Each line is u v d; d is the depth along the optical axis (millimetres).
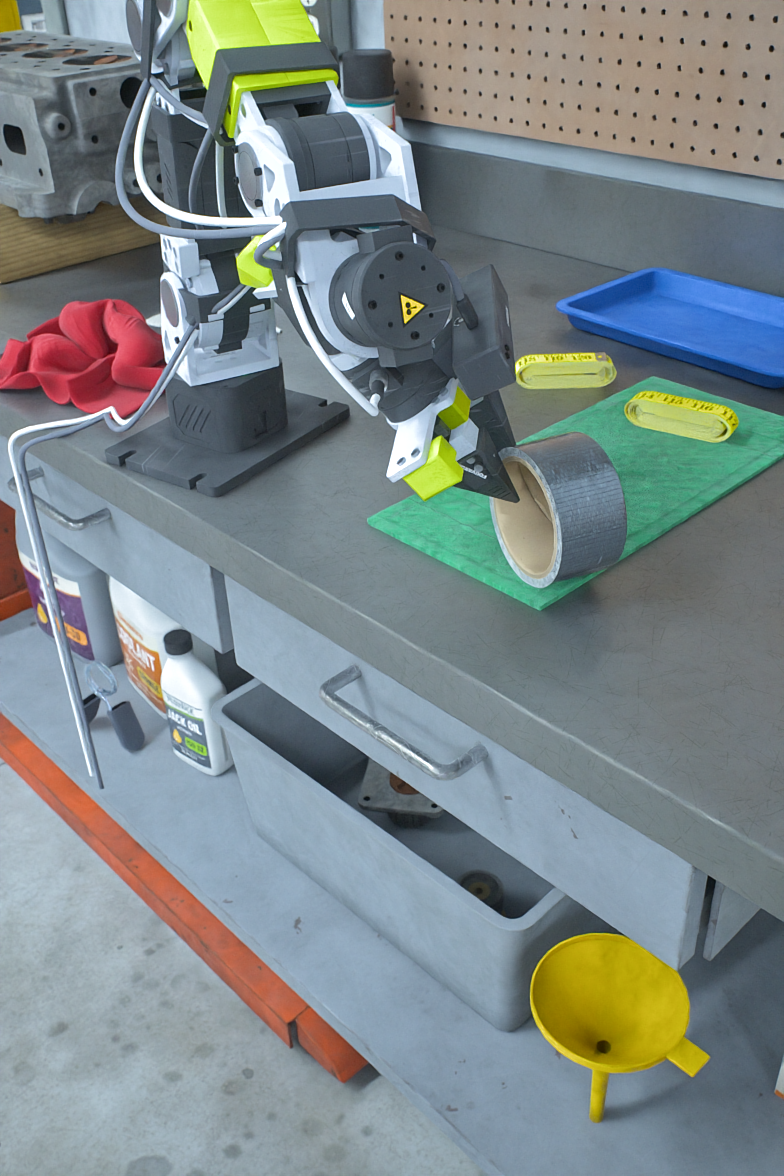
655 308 1186
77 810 1758
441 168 1446
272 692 1473
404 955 1350
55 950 1622
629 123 1219
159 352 1051
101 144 1260
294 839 1424
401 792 1492
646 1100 1182
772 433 923
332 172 638
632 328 1078
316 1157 1349
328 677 869
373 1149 1354
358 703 851
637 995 1103
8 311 1266
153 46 731
